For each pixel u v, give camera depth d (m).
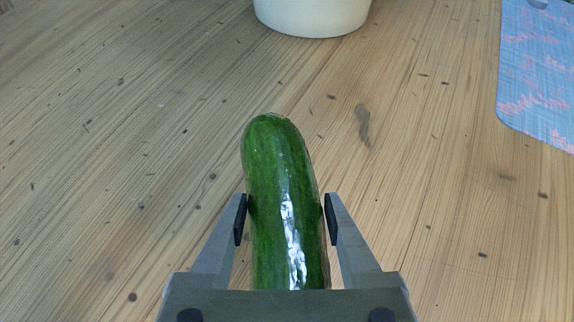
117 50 0.412
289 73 0.377
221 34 0.425
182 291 0.082
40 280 0.237
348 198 0.284
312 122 0.334
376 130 0.328
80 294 0.233
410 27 0.439
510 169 0.300
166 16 0.458
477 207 0.276
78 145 0.319
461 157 0.308
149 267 0.248
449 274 0.243
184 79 0.373
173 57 0.398
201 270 0.107
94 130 0.330
